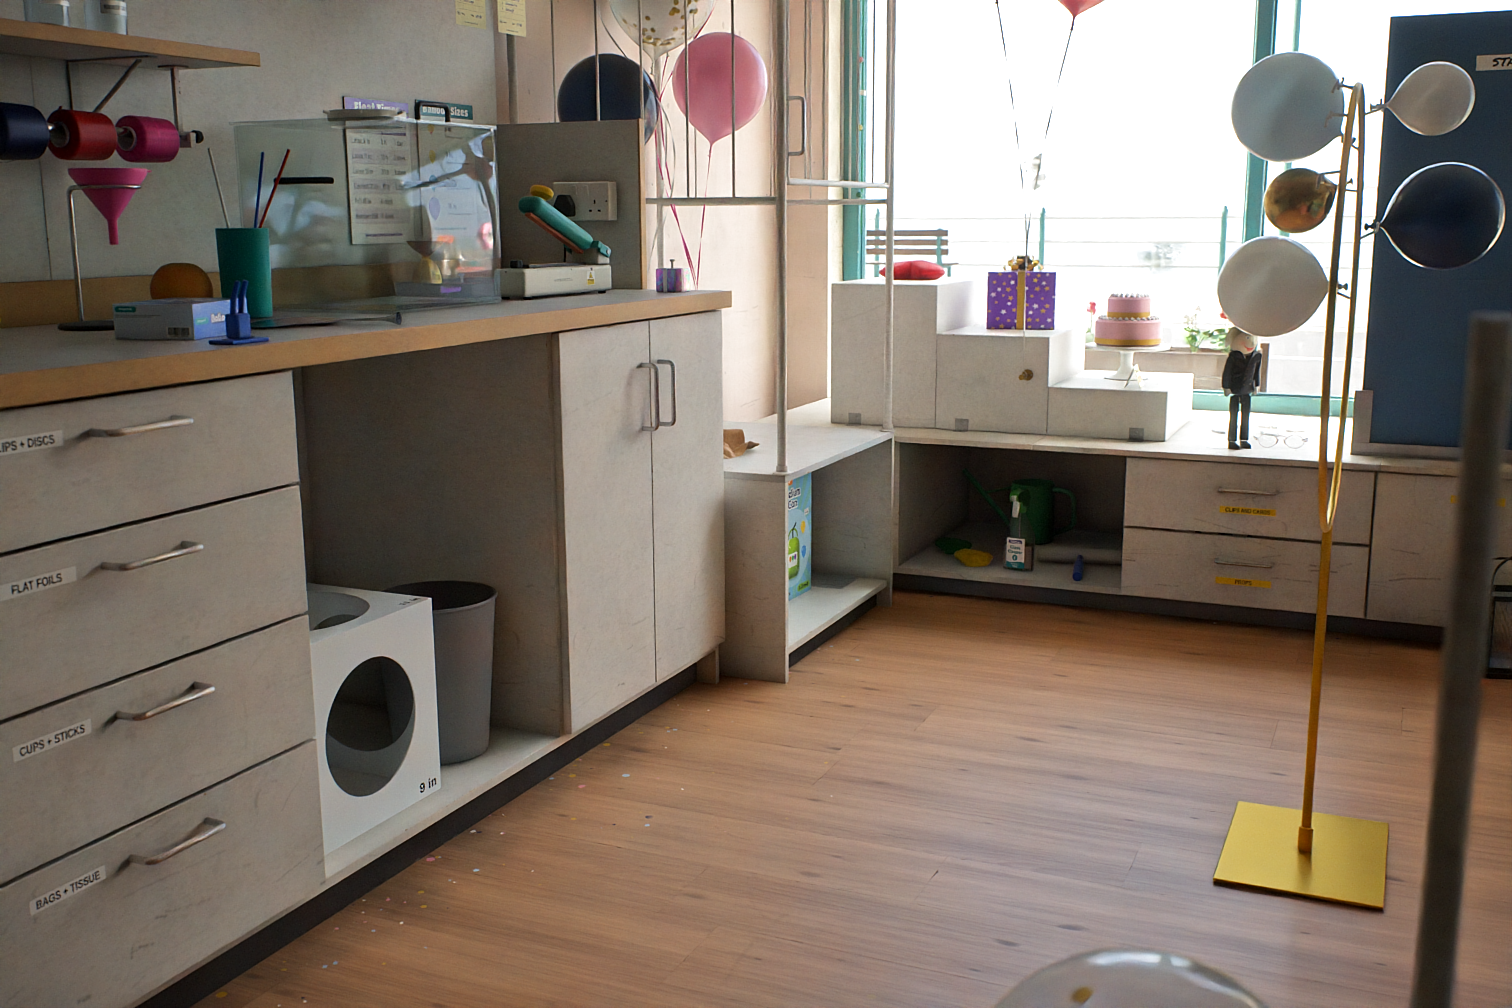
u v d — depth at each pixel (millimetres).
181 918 1946
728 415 4821
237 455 1976
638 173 3339
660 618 3148
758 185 4900
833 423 4442
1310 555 3792
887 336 4002
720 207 4650
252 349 1966
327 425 2937
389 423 2873
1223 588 3897
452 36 3308
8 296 2310
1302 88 2499
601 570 2900
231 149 2726
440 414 2819
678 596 3219
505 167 3481
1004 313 4373
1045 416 4173
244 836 2043
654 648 3133
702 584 3326
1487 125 3566
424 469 2858
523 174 3464
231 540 1978
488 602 2681
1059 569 4249
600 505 2878
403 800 2495
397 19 3130
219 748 1987
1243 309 2722
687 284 3275
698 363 3223
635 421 2982
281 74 2829
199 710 1948
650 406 3039
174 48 2314
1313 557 3790
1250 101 2543
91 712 1786
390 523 2916
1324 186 2542
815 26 4852
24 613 1688
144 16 2521
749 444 3721
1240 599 3884
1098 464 4728
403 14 3147
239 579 1997
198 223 2666
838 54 4928
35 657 1707
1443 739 585
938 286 4241
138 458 1823
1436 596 3686
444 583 2827
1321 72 2511
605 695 2953
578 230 3139
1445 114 2336
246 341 1999
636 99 3541
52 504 1712
